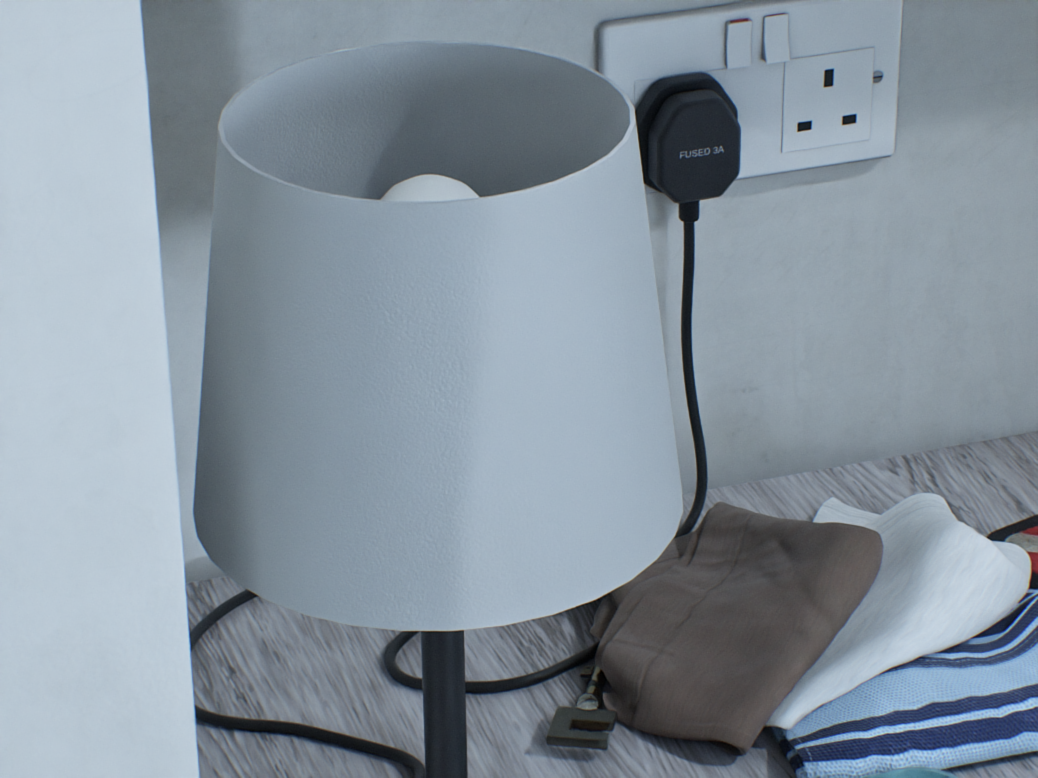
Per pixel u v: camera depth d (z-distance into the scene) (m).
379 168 1.115
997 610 1.313
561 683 1.321
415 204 0.966
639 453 1.039
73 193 0.819
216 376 1.039
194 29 1.296
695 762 1.268
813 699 1.271
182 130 1.315
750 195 1.420
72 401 0.847
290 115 1.081
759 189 1.420
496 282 0.980
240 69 1.310
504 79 1.091
